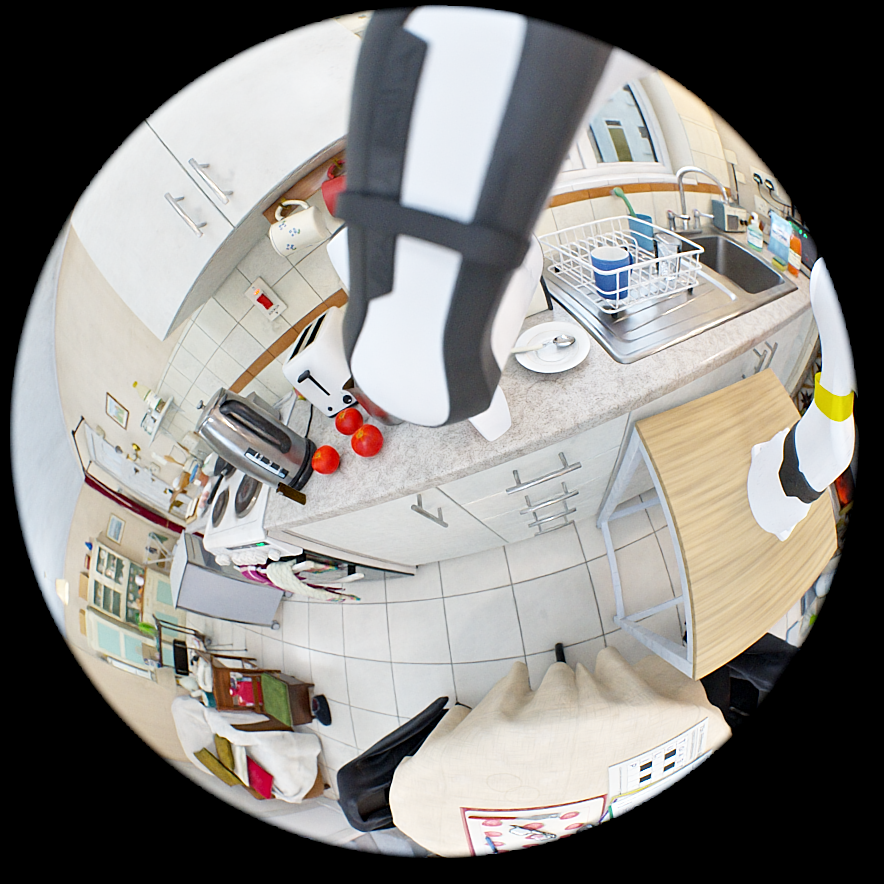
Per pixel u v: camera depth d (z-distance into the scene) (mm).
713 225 360
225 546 655
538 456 449
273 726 651
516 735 207
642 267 442
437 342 95
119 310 405
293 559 753
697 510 243
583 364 389
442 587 1154
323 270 620
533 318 510
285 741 547
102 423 762
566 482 569
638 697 174
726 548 183
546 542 1054
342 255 163
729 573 159
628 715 145
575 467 420
